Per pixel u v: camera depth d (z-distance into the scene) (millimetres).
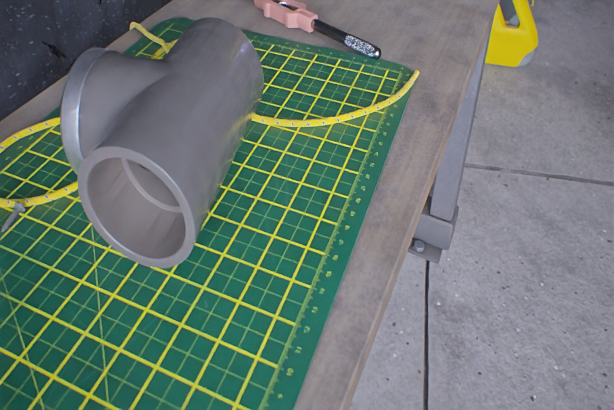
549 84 1218
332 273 310
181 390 259
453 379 699
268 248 325
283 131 411
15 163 387
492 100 1174
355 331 284
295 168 379
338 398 257
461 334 747
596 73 1251
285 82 463
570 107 1150
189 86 312
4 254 324
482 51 659
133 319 289
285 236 332
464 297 793
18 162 388
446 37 525
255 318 288
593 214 915
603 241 870
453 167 767
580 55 1313
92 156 274
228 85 336
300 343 277
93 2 587
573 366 710
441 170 779
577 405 671
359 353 275
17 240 332
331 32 513
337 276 308
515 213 919
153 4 686
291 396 256
